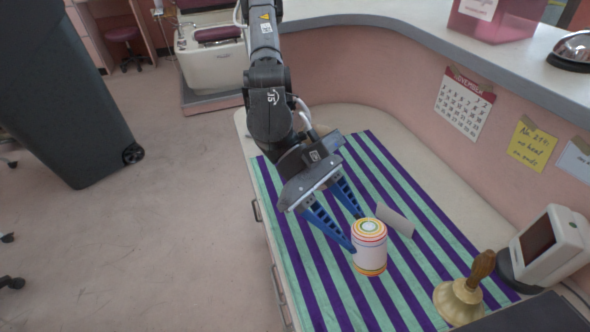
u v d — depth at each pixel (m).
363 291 0.542
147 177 1.959
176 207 1.746
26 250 1.575
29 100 1.488
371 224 0.424
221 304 1.303
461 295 0.472
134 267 1.464
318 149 0.384
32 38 1.377
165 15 2.637
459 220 0.649
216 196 1.795
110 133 1.848
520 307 0.412
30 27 1.355
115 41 3.036
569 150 0.489
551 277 0.482
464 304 0.471
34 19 1.351
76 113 1.663
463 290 0.474
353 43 0.916
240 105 2.605
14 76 1.398
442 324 0.493
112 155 1.924
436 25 0.713
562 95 0.446
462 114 0.690
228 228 1.611
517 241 0.542
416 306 0.517
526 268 0.494
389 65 0.898
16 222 1.727
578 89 0.456
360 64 0.951
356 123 0.951
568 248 0.435
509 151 0.596
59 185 1.948
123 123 1.894
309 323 0.506
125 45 3.409
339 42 0.919
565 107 0.444
